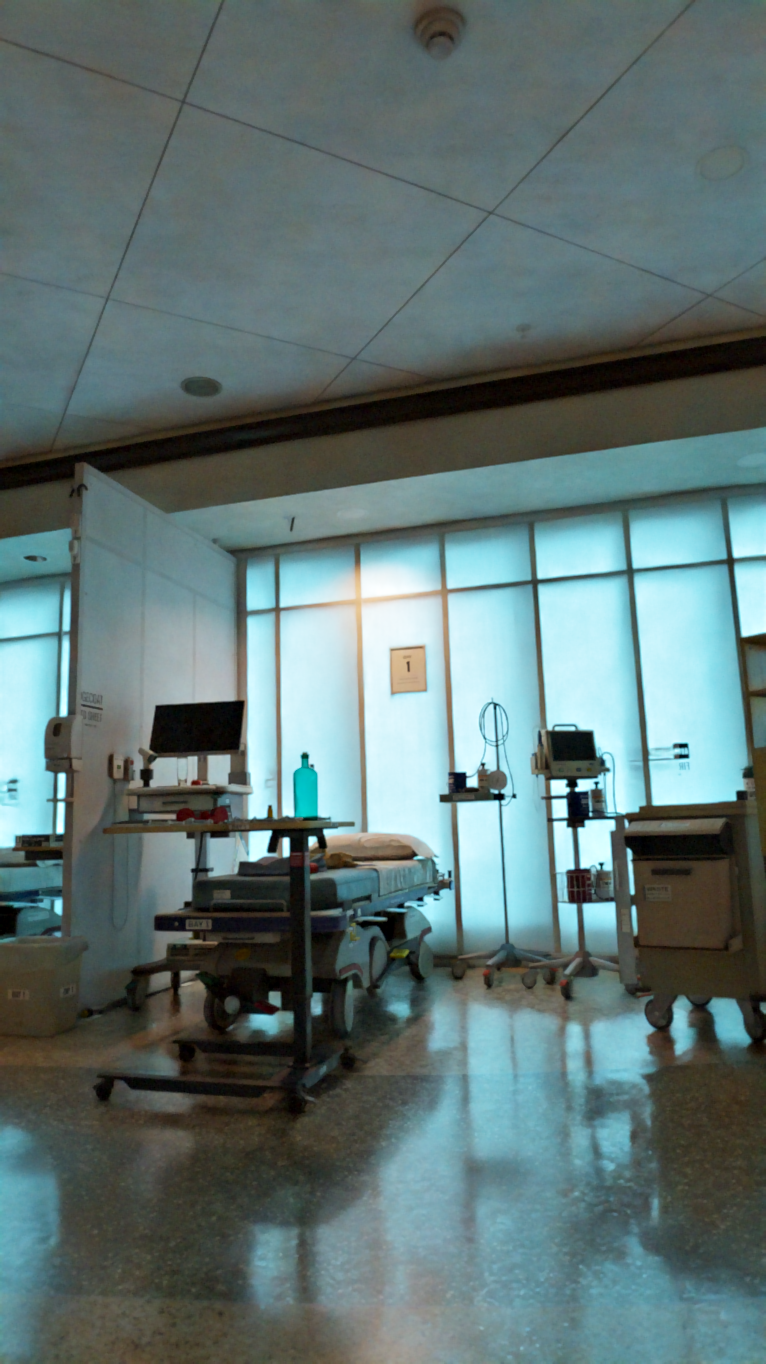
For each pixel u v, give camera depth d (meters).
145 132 3.116
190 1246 1.770
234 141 3.177
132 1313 1.517
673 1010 3.837
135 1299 1.564
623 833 3.593
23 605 6.624
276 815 5.763
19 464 5.706
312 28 2.722
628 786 5.157
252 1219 1.891
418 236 3.741
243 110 3.037
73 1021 3.848
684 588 5.244
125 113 3.027
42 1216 1.924
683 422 4.570
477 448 4.879
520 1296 1.539
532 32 2.759
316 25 2.712
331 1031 3.676
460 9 2.671
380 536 5.861
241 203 3.503
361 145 3.219
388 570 5.811
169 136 3.155
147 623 4.942
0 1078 3.065
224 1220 1.889
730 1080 2.775
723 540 5.222
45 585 6.593
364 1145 2.326
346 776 5.668
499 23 2.724
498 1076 2.932
